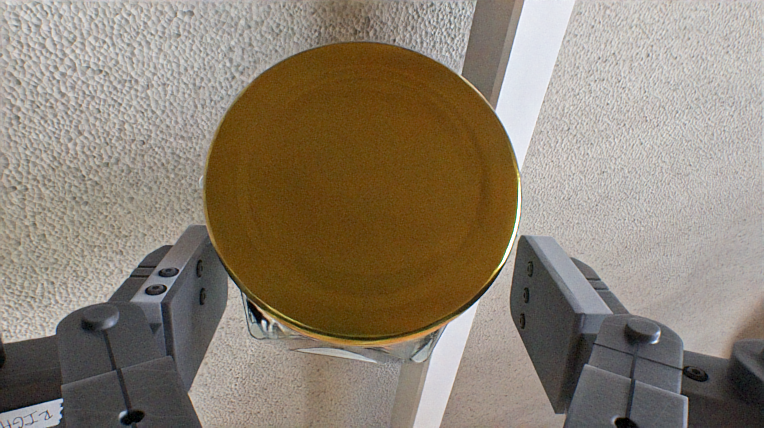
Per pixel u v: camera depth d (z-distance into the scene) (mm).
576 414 63
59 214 197
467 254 109
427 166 113
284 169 110
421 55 120
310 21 190
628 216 364
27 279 208
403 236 109
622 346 85
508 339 404
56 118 176
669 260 433
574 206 330
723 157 367
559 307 103
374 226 109
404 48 120
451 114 117
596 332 97
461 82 119
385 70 118
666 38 271
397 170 112
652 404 65
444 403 323
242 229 106
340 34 198
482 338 386
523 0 168
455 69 229
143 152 195
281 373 313
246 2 178
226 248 105
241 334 278
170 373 66
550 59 187
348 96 116
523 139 207
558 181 308
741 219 441
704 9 269
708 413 83
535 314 116
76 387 63
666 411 64
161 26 172
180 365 99
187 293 101
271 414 335
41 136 177
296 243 107
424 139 115
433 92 118
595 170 316
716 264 478
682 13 265
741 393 82
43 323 223
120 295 101
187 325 102
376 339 103
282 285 104
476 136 116
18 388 78
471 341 383
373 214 109
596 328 96
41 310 219
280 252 106
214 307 121
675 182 362
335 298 104
